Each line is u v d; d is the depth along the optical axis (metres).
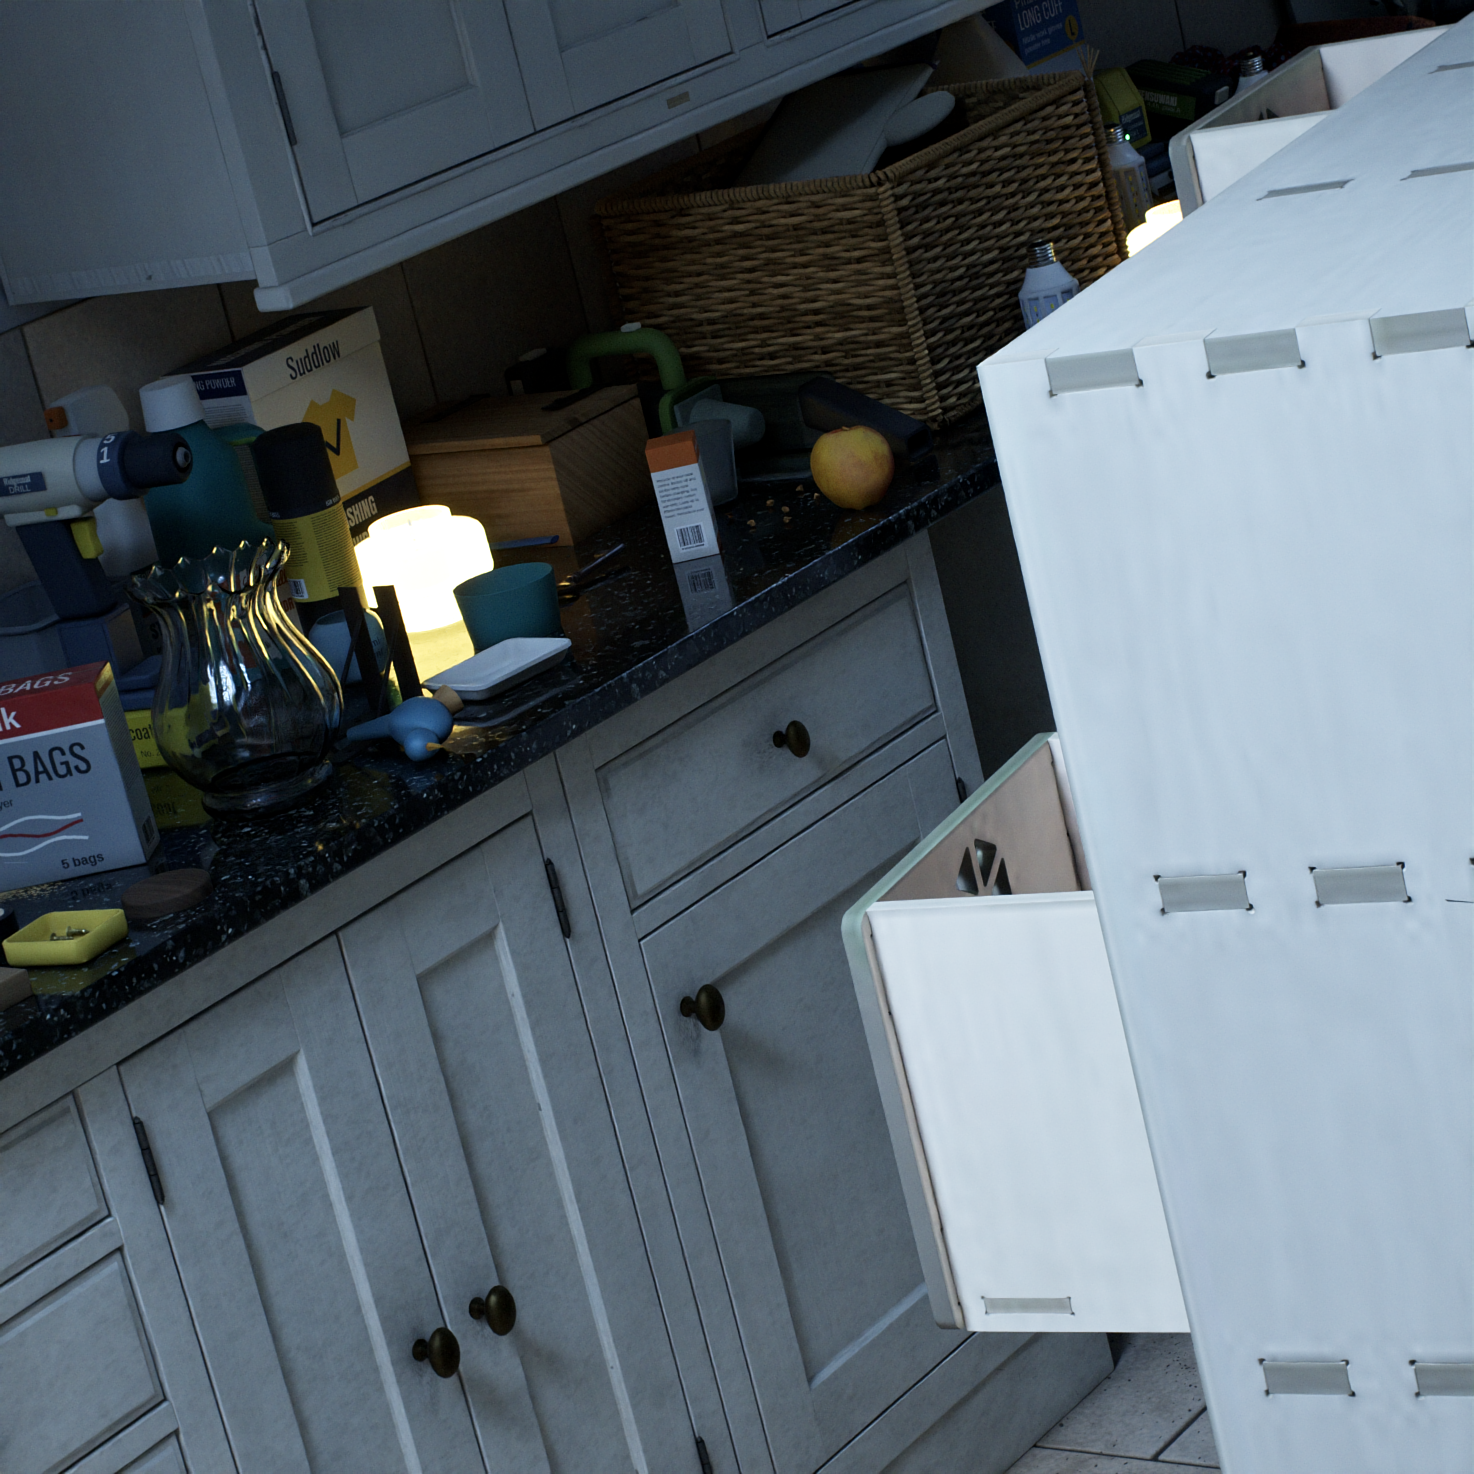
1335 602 1.932
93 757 3.120
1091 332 1.984
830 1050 3.639
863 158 4.100
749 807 3.537
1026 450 1.975
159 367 3.787
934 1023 2.155
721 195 3.939
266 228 3.442
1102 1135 2.134
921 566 3.739
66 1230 2.917
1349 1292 2.065
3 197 3.605
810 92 4.291
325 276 3.487
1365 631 1.931
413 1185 3.200
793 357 3.966
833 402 3.835
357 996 3.152
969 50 4.567
